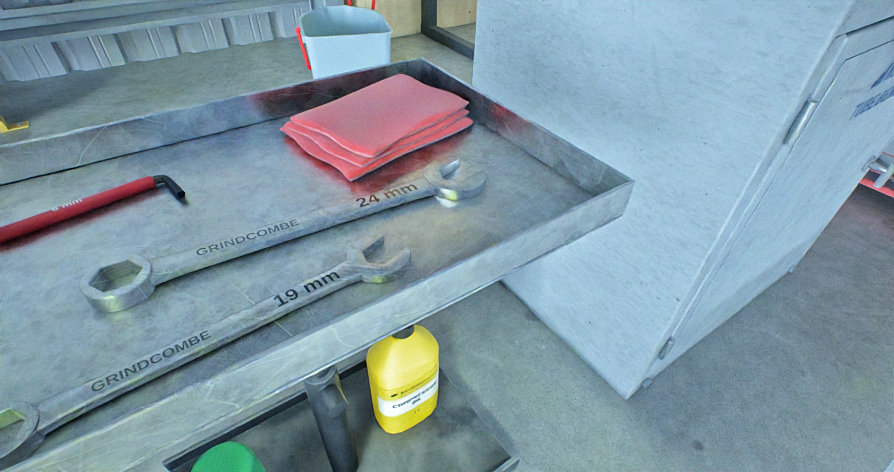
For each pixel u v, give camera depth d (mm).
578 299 855
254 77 1887
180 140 423
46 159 374
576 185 392
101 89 1759
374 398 669
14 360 250
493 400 844
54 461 187
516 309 1008
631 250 706
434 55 2134
